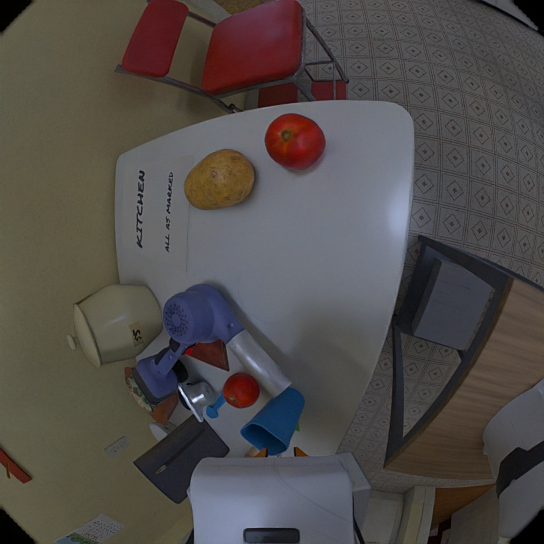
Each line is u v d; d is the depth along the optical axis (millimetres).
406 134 181
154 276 427
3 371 201
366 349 255
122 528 369
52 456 260
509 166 522
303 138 184
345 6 593
